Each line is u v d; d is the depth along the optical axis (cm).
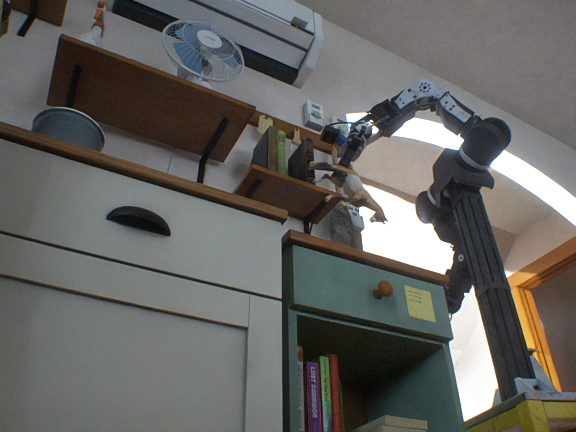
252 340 76.7
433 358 108.4
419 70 261.2
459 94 269.7
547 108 287.7
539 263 366.0
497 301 115.9
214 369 71.8
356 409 122.5
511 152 261.4
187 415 66.2
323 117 186.1
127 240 75.7
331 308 94.7
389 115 135.4
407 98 134.5
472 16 239.3
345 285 99.7
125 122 135.1
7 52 135.0
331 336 101.3
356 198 114.5
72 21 154.7
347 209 157.6
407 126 233.0
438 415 102.0
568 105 285.7
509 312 113.6
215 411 68.4
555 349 452.5
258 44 182.0
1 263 64.3
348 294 98.8
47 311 64.7
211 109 132.1
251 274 83.6
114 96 127.7
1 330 60.5
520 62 261.3
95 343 65.5
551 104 285.2
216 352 73.5
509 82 272.3
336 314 95.2
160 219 78.2
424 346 107.0
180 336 72.1
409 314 103.9
